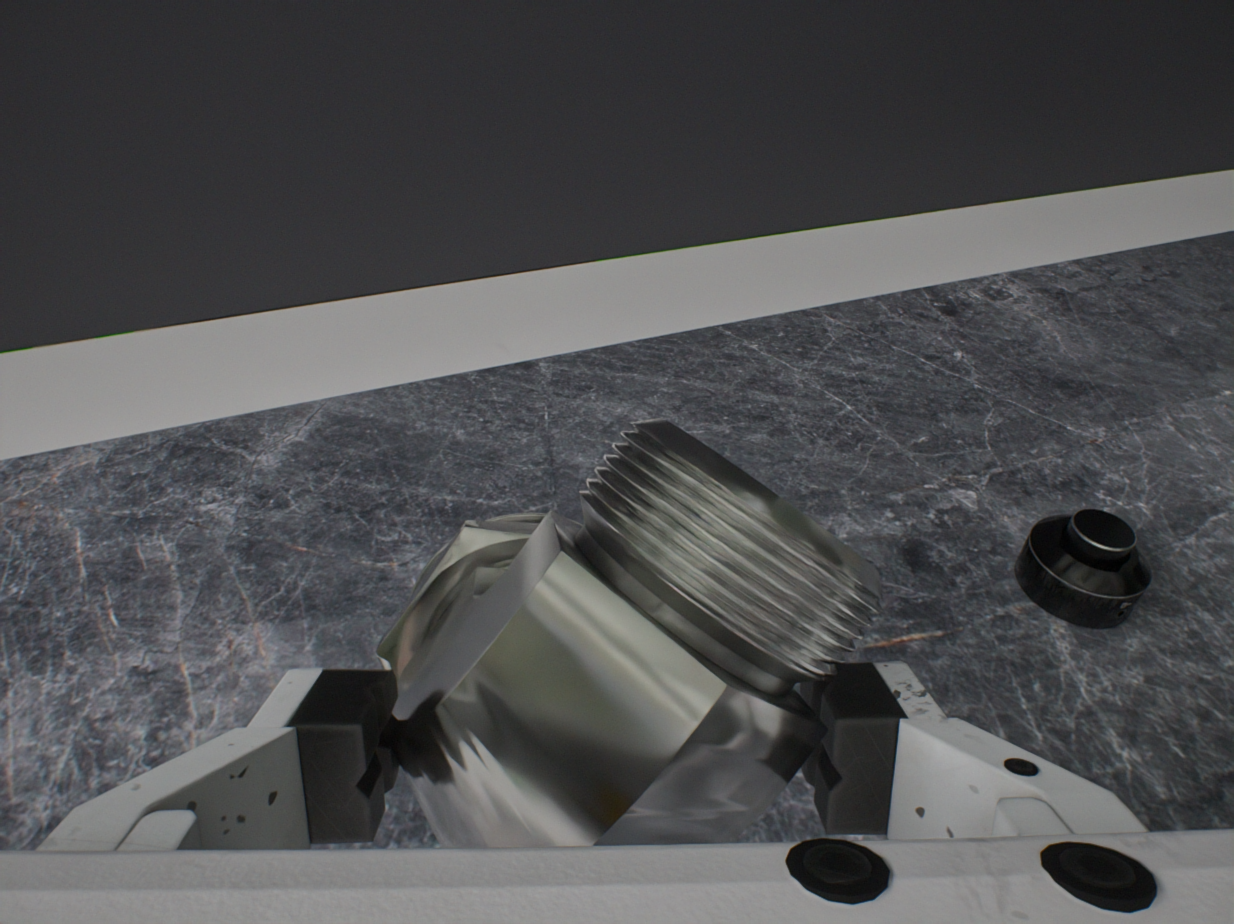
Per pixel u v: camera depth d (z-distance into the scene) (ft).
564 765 0.298
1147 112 2.459
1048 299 1.913
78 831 0.260
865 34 1.930
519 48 1.645
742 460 1.388
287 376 1.564
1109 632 1.112
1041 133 2.340
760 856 0.220
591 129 1.807
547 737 0.301
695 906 0.200
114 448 1.358
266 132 1.555
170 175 1.533
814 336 1.733
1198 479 1.388
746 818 0.334
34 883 0.206
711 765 0.298
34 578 1.125
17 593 1.102
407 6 1.521
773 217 2.146
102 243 1.556
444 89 1.635
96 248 1.557
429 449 1.384
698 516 0.298
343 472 1.328
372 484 1.307
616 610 0.297
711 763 0.297
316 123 1.580
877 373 1.624
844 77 1.978
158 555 1.168
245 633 1.063
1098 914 0.197
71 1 1.321
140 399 1.488
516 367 1.597
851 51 1.942
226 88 1.484
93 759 0.914
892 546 1.233
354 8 1.489
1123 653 1.084
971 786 0.305
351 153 1.639
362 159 1.654
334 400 1.489
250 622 1.078
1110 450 1.446
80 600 1.097
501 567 0.514
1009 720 0.996
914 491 1.338
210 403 1.485
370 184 1.690
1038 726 0.990
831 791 0.342
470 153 1.734
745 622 0.292
